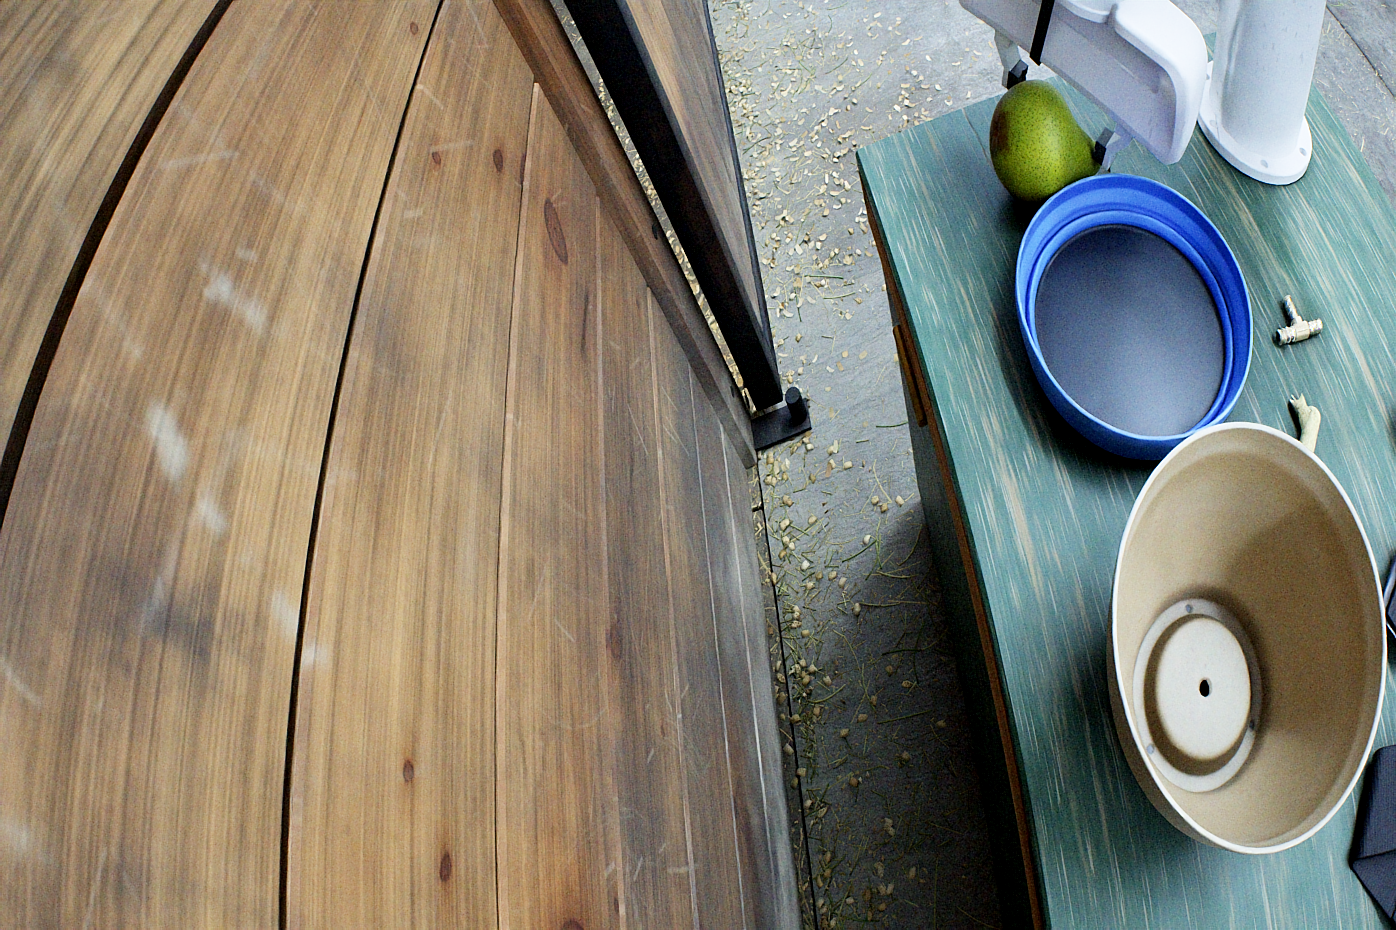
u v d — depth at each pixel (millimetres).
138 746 145
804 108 1416
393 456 305
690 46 1118
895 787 857
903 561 969
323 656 235
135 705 148
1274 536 264
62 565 130
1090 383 390
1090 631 343
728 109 1436
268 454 228
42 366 136
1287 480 243
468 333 395
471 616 339
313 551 248
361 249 307
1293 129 343
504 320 443
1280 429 321
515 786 338
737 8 1692
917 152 523
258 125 242
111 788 131
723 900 583
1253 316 353
